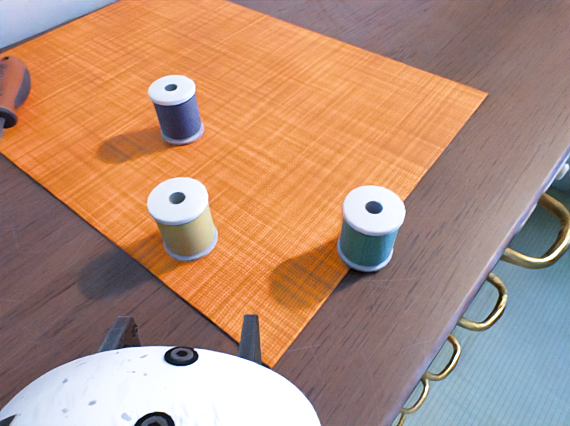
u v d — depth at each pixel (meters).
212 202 0.257
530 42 0.372
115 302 0.216
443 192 0.260
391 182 0.264
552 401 1.163
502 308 0.500
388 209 0.202
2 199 0.264
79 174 0.275
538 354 1.247
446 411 1.151
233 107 0.318
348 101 0.320
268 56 0.363
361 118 0.306
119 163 0.281
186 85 0.272
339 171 0.271
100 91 0.335
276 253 0.231
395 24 0.398
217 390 0.078
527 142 0.288
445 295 0.215
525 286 1.392
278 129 0.300
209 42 0.381
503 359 1.239
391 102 0.318
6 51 0.380
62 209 0.257
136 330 0.119
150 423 0.069
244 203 0.255
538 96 0.321
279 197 0.258
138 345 0.122
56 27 0.408
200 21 0.407
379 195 0.208
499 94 0.324
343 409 0.181
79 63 0.362
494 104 0.316
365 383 0.188
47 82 0.344
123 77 0.347
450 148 0.286
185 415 0.071
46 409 0.074
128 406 0.072
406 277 0.222
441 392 1.183
